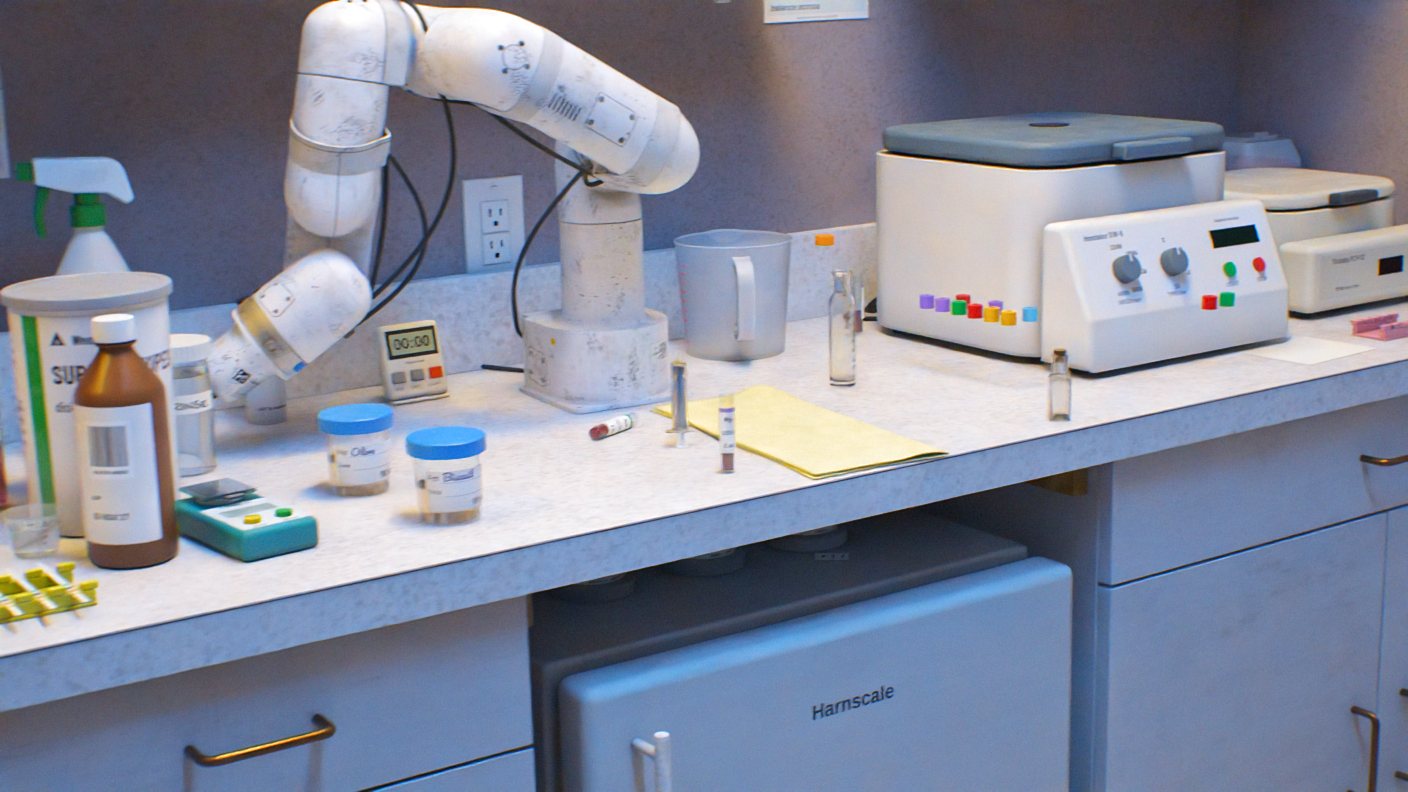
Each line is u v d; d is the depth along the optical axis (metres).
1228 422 1.931
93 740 1.358
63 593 1.371
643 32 2.191
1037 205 2.041
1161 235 2.067
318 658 1.444
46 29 1.830
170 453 1.479
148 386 1.450
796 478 1.670
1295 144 2.677
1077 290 1.995
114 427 1.438
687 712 1.636
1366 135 2.582
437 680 1.503
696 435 1.823
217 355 1.752
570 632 1.704
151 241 1.919
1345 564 2.104
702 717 1.646
